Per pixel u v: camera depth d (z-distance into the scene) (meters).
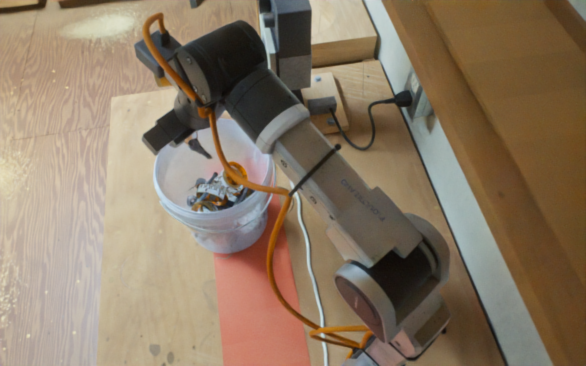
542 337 0.297
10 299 1.683
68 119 2.179
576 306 0.293
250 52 0.382
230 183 0.823
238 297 0.785
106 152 2.064
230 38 0.381
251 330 0.753
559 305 0.294
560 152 0.360
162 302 0.783
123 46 2.471
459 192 0.810
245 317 0.765
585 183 0.344
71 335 1.607
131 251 0.837
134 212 0.883
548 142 0.366
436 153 0.884
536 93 0.397
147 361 0.728
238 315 0.767
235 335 0.749
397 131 0.990
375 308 0.346
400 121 1.006
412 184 0.913
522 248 0.316
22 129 2.147
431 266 0.374
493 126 0.378
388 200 0.367
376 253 0.349
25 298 1.684
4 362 1.557
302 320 0.500
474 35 0.441
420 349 0.388
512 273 0.322
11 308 1.664
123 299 0.786
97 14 2.632
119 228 0.864
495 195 0.341
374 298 0.344
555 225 0.324
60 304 1.670
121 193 0.908
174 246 0.842
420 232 0.372
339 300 0.782
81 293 1.693
